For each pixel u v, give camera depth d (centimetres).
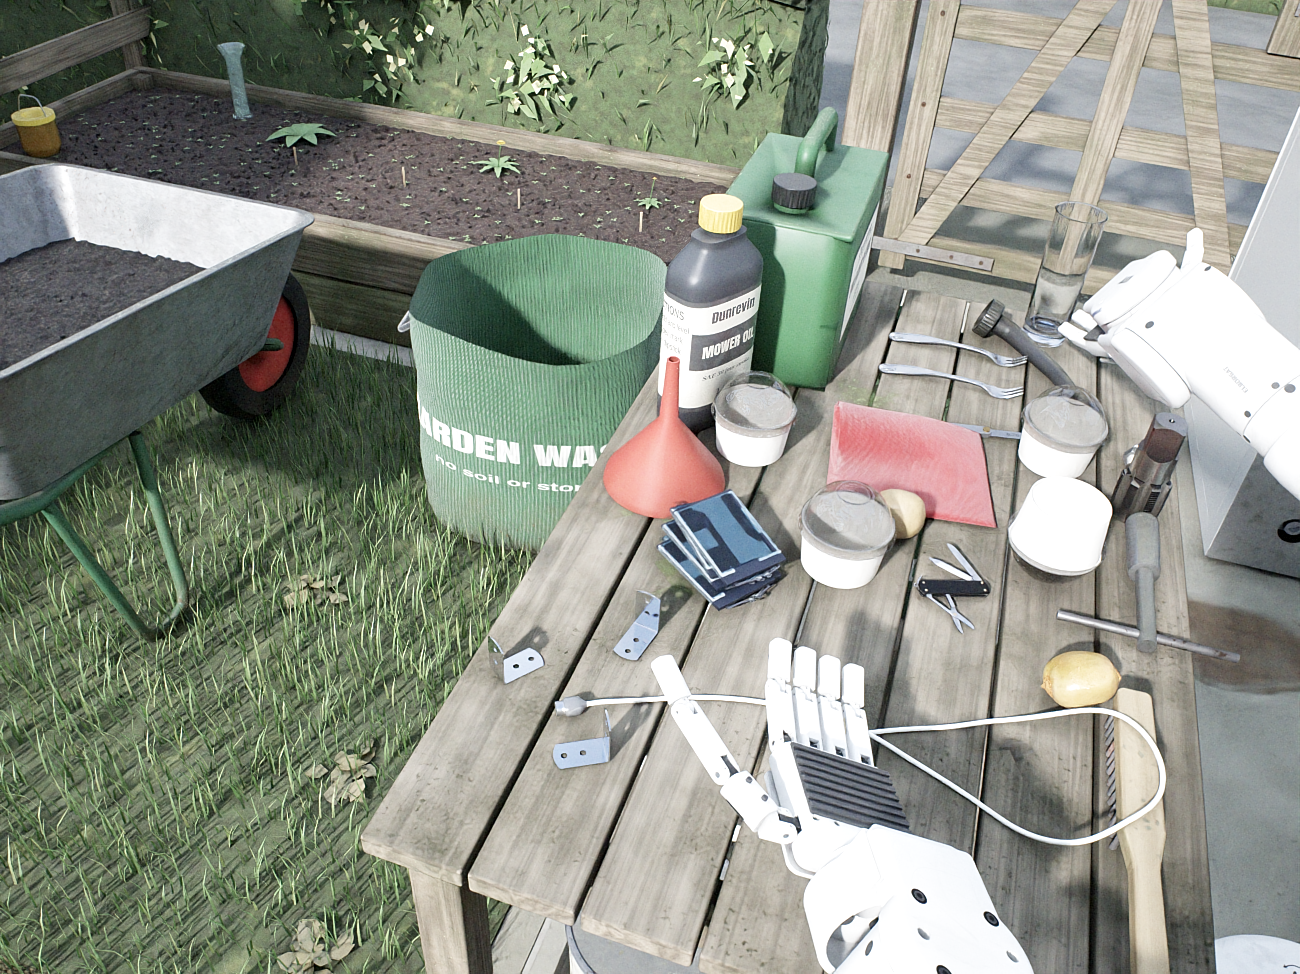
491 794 75.7
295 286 233.0
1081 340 114.5
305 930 142.9
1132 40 241.7
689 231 263.9
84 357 146.2
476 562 204.0
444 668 183.1
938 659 87.9
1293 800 169.9
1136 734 77.7
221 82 319.7
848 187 115.5
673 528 95.4
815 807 61.5
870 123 275.2
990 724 84.0
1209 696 186.6
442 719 80.7
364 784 164.1
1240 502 204.5
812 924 57.5
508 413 183.5
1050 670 83.7
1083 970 67.4
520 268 216.8
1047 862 73.5
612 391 182.2
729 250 100.9
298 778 161.3
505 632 88.0
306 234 252.7
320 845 155.5
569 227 262.3
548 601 91.0
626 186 282.6
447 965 89.3
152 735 169.1
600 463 106.3
